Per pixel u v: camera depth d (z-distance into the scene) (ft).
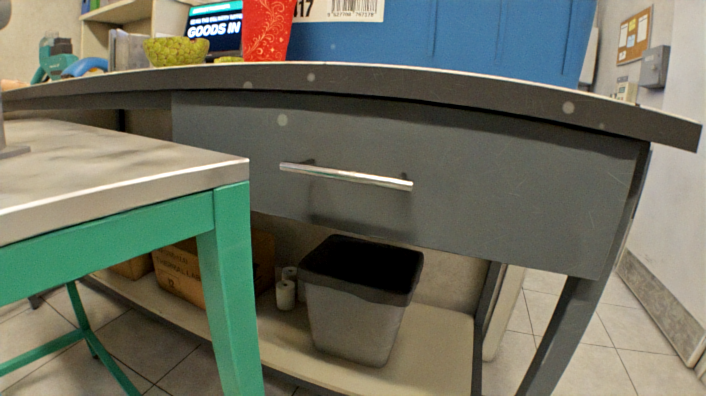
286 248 4.067
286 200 1.167
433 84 0.862
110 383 2.586
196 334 2.769
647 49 5.629
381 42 1.231
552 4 0.981
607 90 8.529
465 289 3.471
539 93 0.778
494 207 0.945
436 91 0.865
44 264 0.373
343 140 1.034
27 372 2.320
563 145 0.828
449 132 0.924
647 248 4.998
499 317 3.395
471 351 2.848
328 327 2.548
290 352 2.671
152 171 0.550
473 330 3.243
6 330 2.714
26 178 0.443
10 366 1.951
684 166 4.136
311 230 3.868
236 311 0.789
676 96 4.410
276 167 1.141
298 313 3.218
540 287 5.380
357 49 1.269
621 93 6.987
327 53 1.310
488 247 0.985
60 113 3.489
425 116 0.933
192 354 3.252
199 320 2.884
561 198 0.871
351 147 1.032
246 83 1.039
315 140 1.064
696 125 0.642
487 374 3.396
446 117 0.914
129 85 1.225
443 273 3.498
